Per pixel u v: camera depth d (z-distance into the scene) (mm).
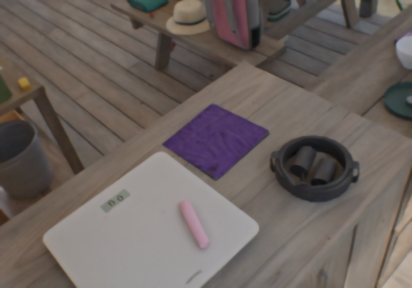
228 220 763
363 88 1187
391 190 846
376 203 811
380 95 1157
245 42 1960
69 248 767
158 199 820
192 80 2684
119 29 3301
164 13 2424
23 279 762
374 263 1078
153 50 3007
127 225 786
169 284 690
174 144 955
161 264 718
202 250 726
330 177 792
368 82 1203
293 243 738
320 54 2692
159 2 2458
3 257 802
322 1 2399
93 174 926
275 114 983
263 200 813
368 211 799
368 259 1003
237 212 772
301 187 774
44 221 851
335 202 787
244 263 724
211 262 707
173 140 965
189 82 2673
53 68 3022
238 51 2038
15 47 3326
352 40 2754
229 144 931
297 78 2550
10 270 779
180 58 2885
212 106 1032
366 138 890
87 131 2468
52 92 2807
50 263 778
